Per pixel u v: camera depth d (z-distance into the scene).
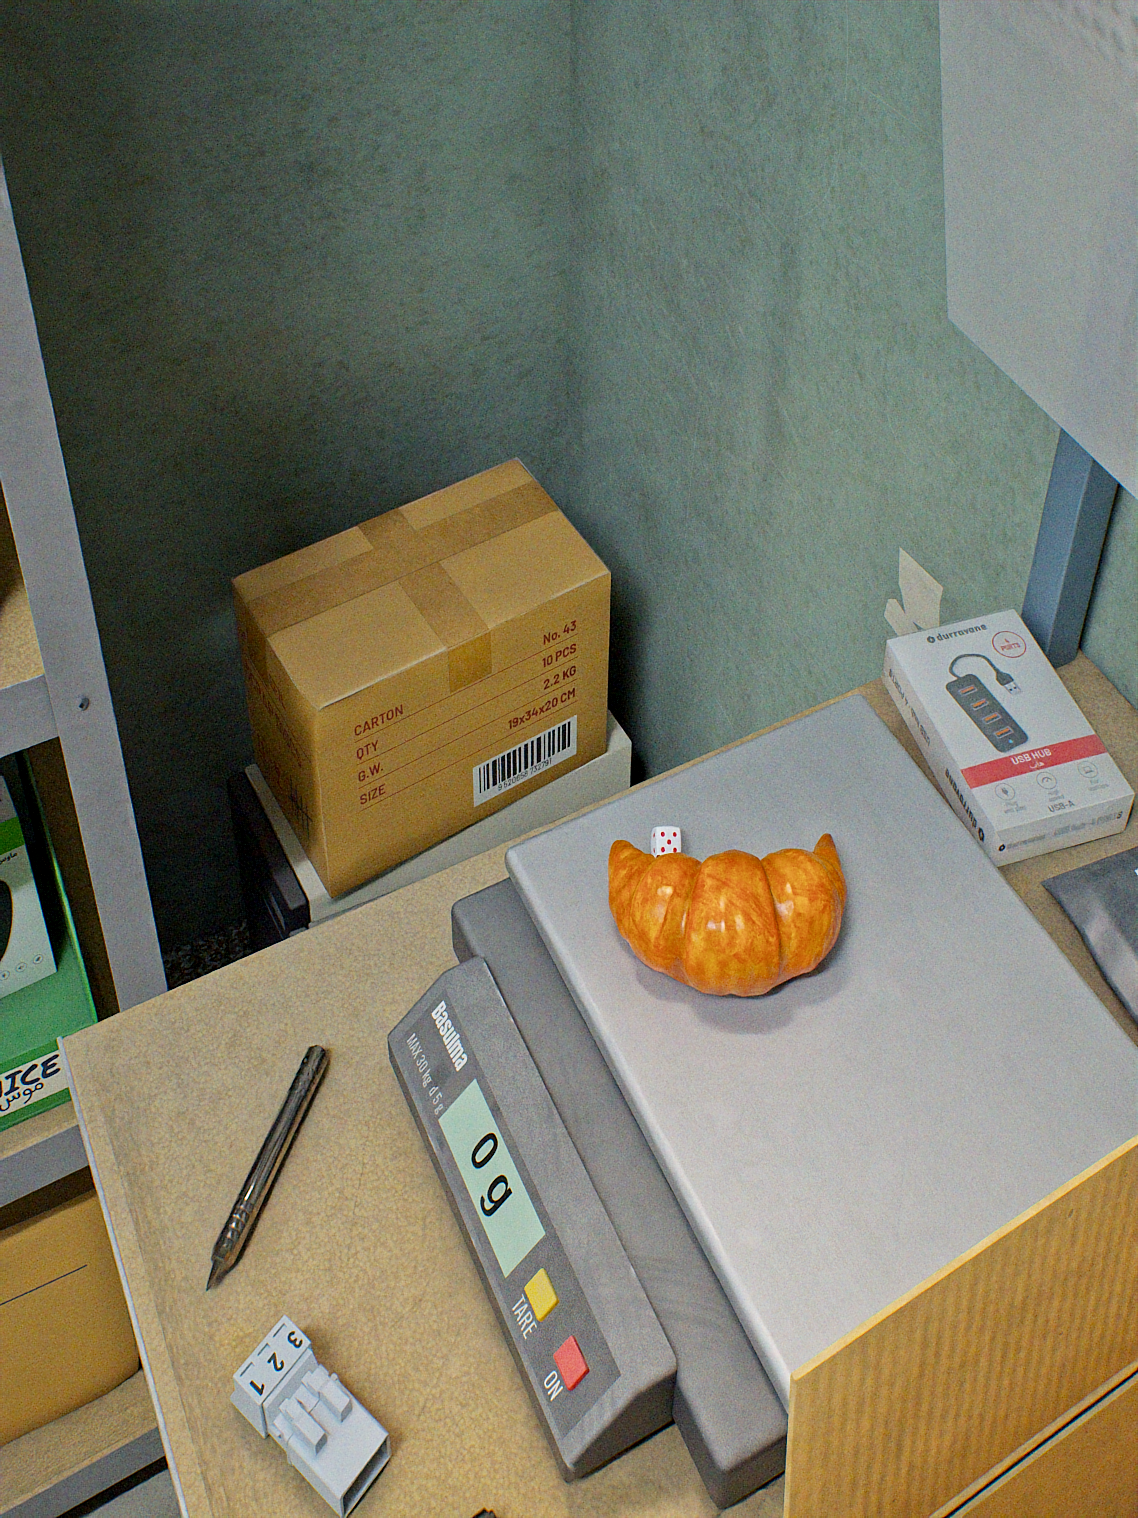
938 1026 0.815
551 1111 0.793
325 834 1.544
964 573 1.201
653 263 1.538
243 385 1.604
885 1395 0.500
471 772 1.620
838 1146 0.769
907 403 1.215
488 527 1.631
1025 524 1.123
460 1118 0.805
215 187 1.488
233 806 1.701
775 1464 0.712
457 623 1.539
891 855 0.886
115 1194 0.820
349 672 1.493
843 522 1.337
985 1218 0.747
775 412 1.395
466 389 1.737
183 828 1.857
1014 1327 0.528
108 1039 0.879
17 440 0.964
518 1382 0.761
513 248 1.676
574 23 1.570
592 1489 0.731
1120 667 1.070
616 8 1.486
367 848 1.587
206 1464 0.736
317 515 1.726
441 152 1.580
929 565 1.239
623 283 1.607
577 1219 0.756
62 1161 1.299
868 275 1.222
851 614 1.361
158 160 1.450
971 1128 0.778
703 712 1.678
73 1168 1.310
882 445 1.258
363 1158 0.835
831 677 1.417
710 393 1.495
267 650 1.527
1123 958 0.899
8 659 1.066
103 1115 0.849
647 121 1.482
